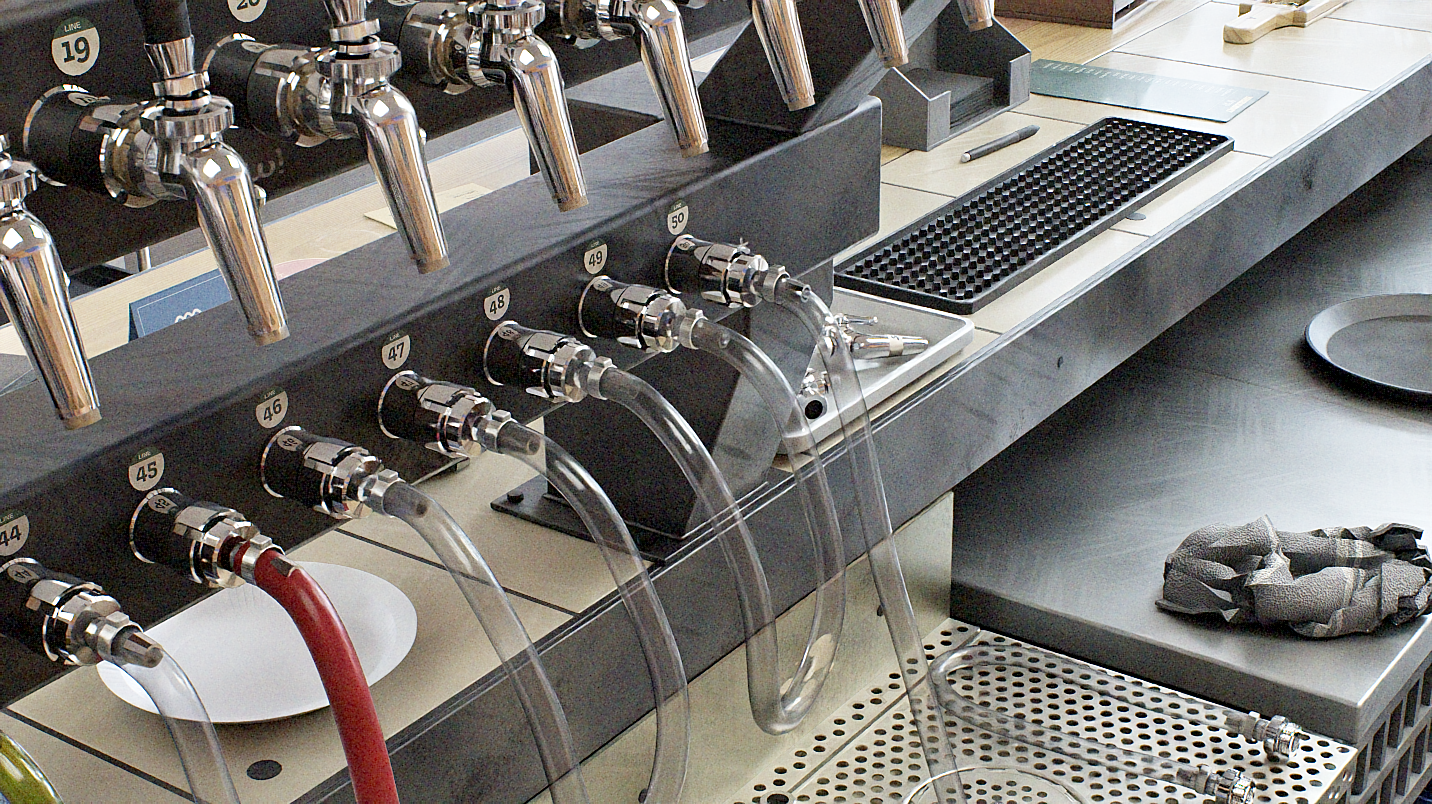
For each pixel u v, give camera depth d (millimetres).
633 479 1618
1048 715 1825
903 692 1861
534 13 876
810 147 1459
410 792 1397
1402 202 2970
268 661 1475
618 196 1337
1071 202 2261
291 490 1094
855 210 1526
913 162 2426
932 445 1880
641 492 1618
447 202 2320
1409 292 2672
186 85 749
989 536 2115
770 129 1454
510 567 1591
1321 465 2244
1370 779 2023
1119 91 2652
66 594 958
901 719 1899
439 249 831
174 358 1119
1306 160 2473
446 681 1450
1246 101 2606
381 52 815
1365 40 2854
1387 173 3082
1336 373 2443
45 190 808
